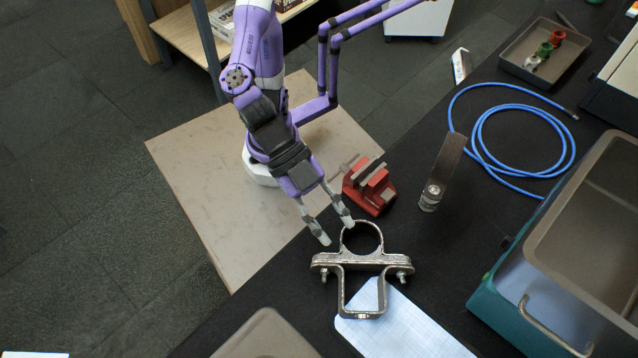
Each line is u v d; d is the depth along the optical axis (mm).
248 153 960
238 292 657
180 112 2084
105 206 1783
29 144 1967
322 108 981
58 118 2058
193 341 616
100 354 1455
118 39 2392
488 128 846
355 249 698
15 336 1487
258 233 898
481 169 790
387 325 627
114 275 1614
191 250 1673
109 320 1519
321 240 631
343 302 616
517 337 580
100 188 1833
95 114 2073
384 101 2135
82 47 2353
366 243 704
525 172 772
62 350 1462
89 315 1529
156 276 1612
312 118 983
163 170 988
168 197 1809
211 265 1638
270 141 594
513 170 779
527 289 495
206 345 613
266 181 947
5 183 1845
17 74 2229
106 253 1664
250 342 613
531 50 974
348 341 614
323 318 635
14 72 2237
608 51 979
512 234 715
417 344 612
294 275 673
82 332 1496
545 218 493
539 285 474
